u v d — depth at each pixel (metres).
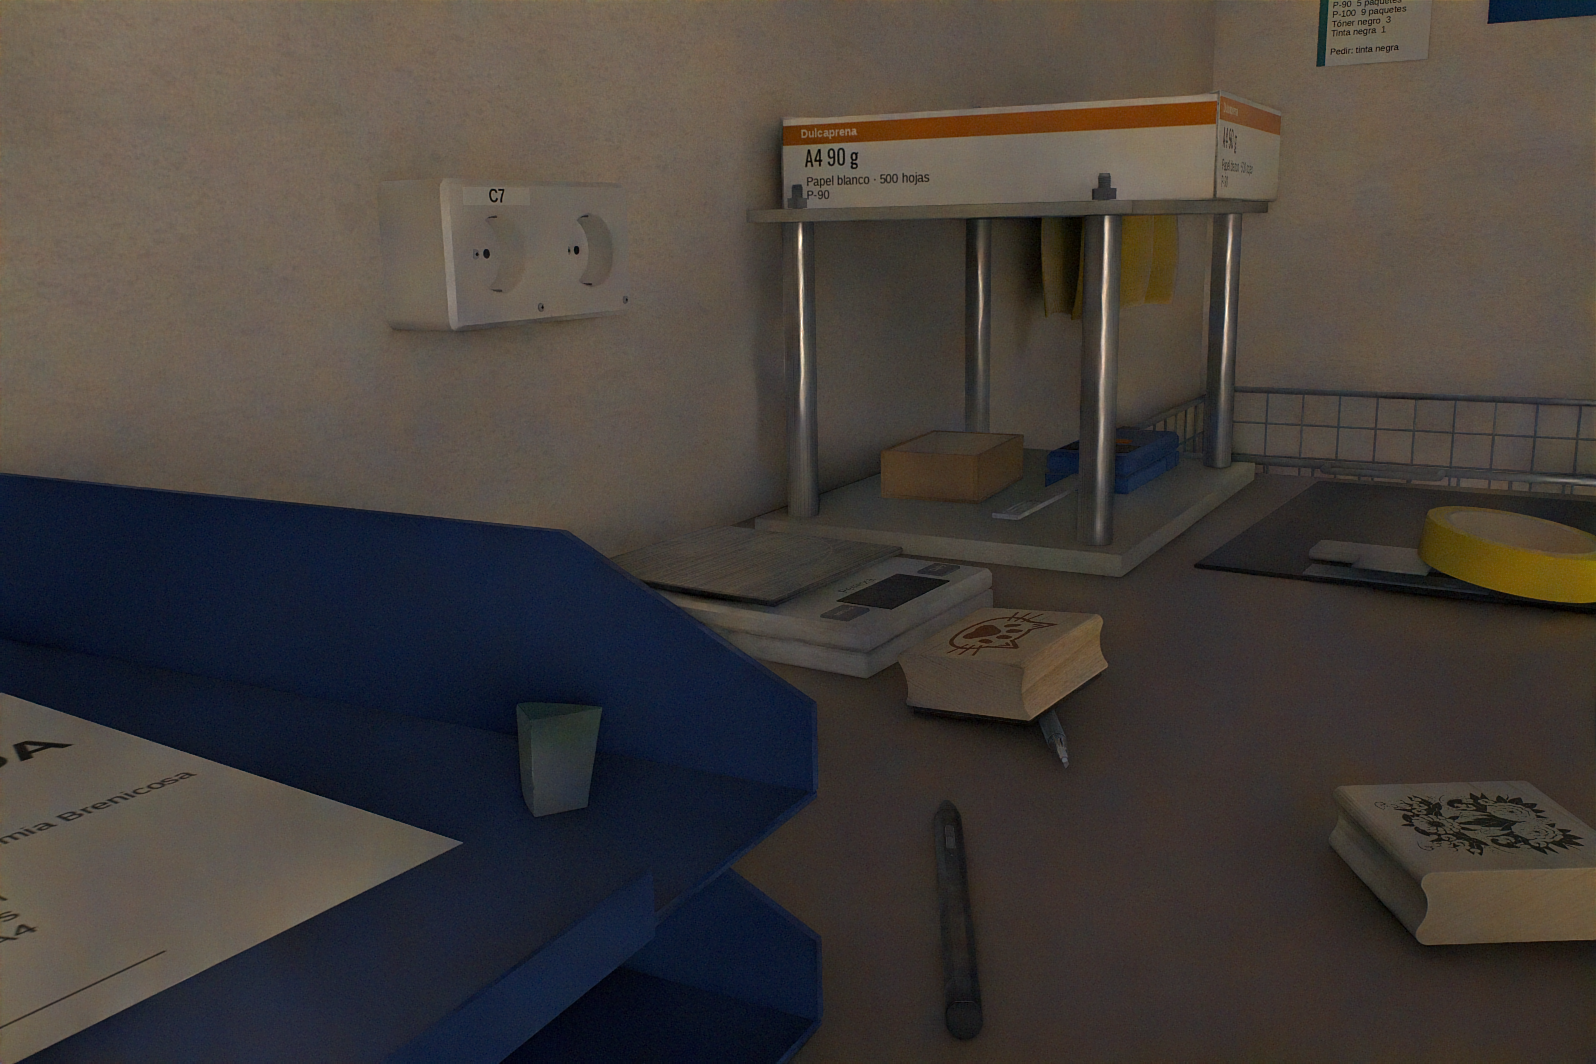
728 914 0.372
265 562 0.430
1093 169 0.885
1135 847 0.478
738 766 0.361
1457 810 0.439
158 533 0.451
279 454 0.665
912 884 0.455
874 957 0.410
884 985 0.395
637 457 0.914
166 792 0.359
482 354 0.779
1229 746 0.568
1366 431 2.067
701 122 0.942
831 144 0.965
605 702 0.378
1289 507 1.017
